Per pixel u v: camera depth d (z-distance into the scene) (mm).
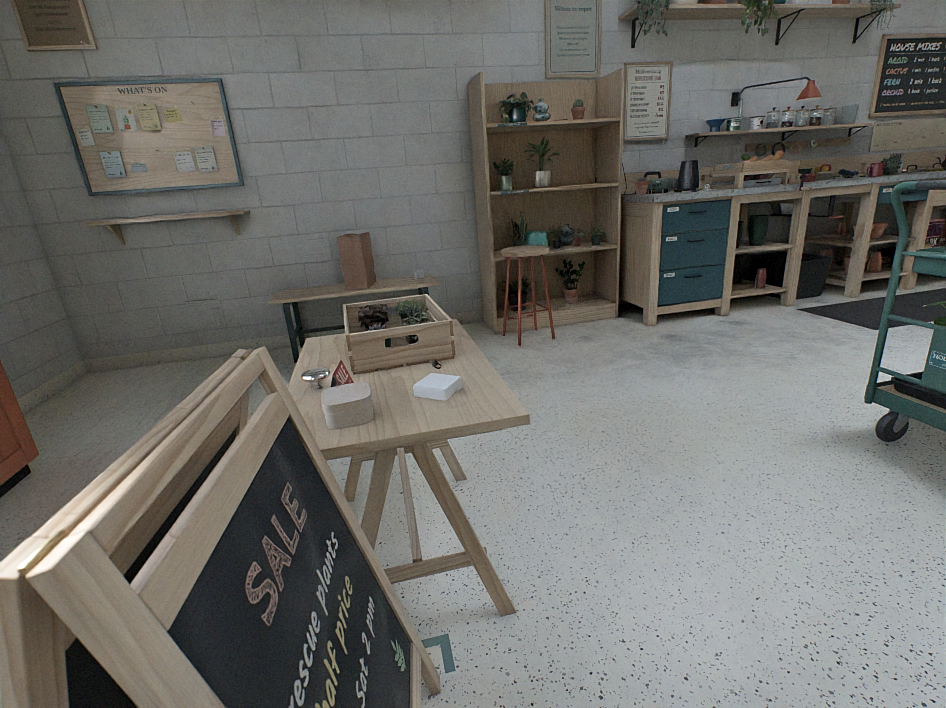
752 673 1039
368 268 3288
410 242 3569
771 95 3847
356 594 813
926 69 4068
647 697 1007
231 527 548
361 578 859
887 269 4077
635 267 3504
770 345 2913
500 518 1580
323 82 3141
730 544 1399
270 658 532
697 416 2139
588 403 2340
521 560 1398
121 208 3103
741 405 2208
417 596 1301
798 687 1004
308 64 3093
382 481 1029
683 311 3754
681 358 2815
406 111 3300
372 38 3128
